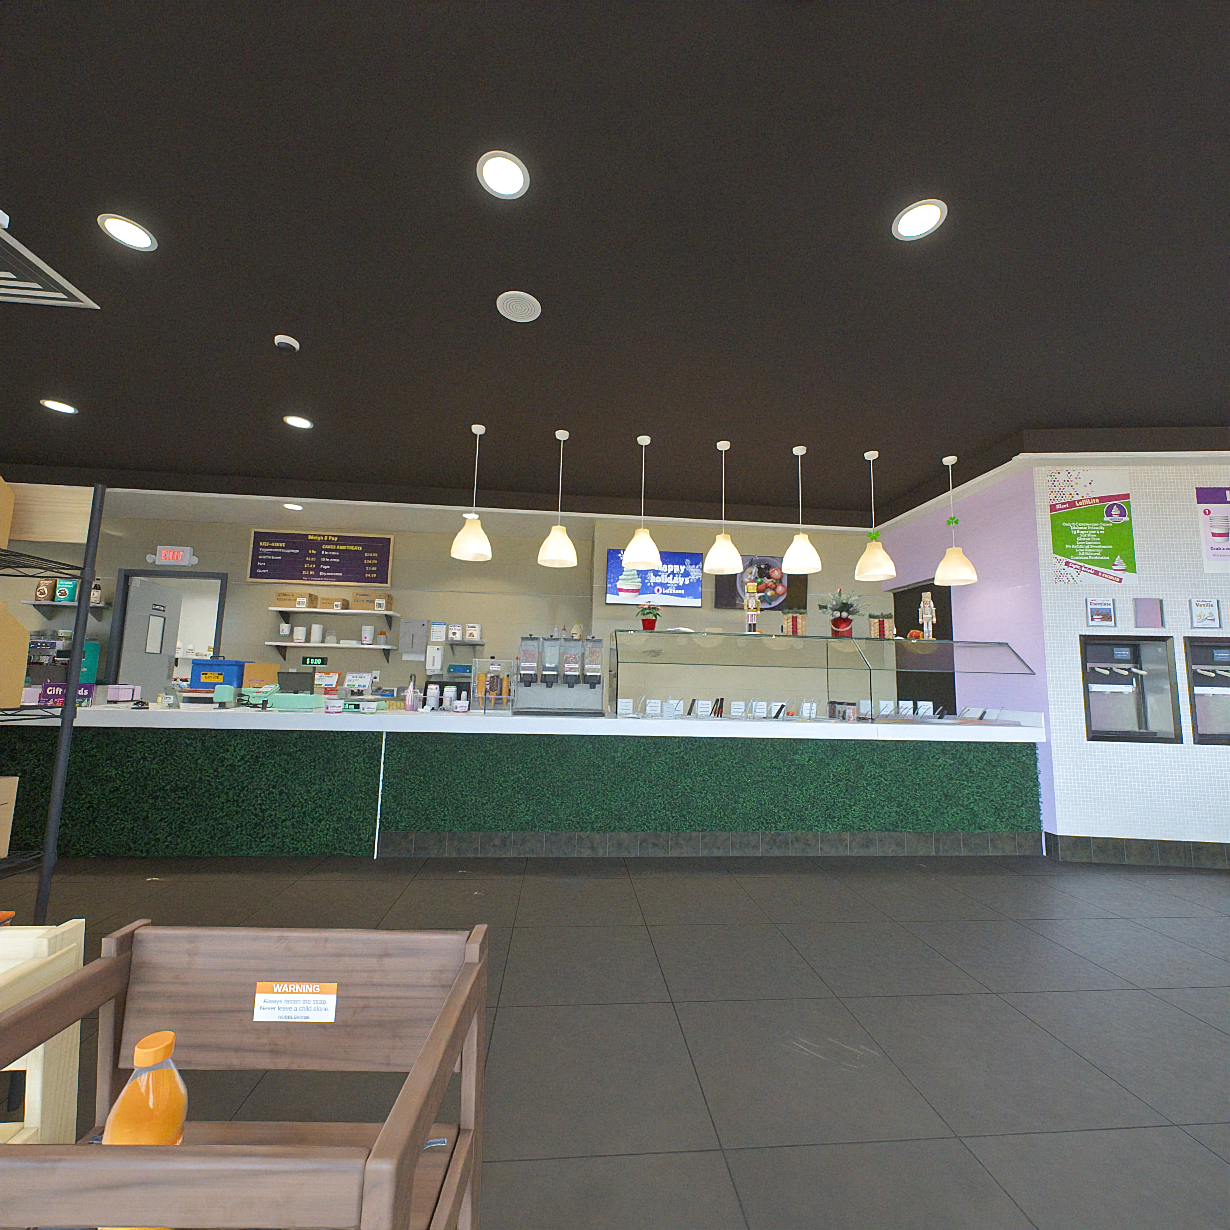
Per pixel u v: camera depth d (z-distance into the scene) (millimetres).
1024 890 3045
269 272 2484
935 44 1542
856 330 2784
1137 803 3609
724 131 1799
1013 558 4065
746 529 5674
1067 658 3751
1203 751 3614
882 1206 1165
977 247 2244
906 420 3702
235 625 5810
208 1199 428
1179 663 3689
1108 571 3792
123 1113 545
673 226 2179
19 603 5636
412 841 3350
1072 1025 1817
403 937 767
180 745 3276
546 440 4152
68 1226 425
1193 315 2612
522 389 3431
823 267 2372
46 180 2044
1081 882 3197
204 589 9790
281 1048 747
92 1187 428
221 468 4891
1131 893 3040
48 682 3306
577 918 2540
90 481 4950
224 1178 430
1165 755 3630
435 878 3000
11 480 4888
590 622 5836
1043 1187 1219
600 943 2303
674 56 1588
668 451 4293
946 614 6584
